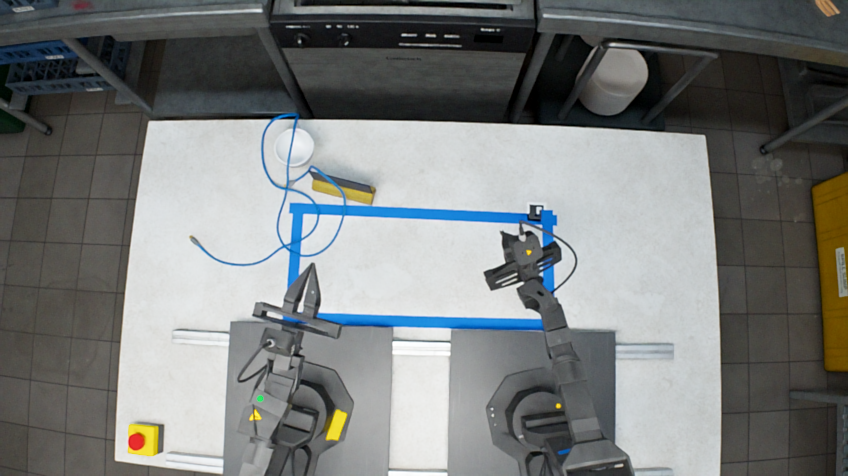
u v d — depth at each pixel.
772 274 1.993
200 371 1.184
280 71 1.610
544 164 1.268
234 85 1.945
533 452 1.097
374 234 1.240
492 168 1.267
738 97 2.137
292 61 1.459
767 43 1.220
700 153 1.272
